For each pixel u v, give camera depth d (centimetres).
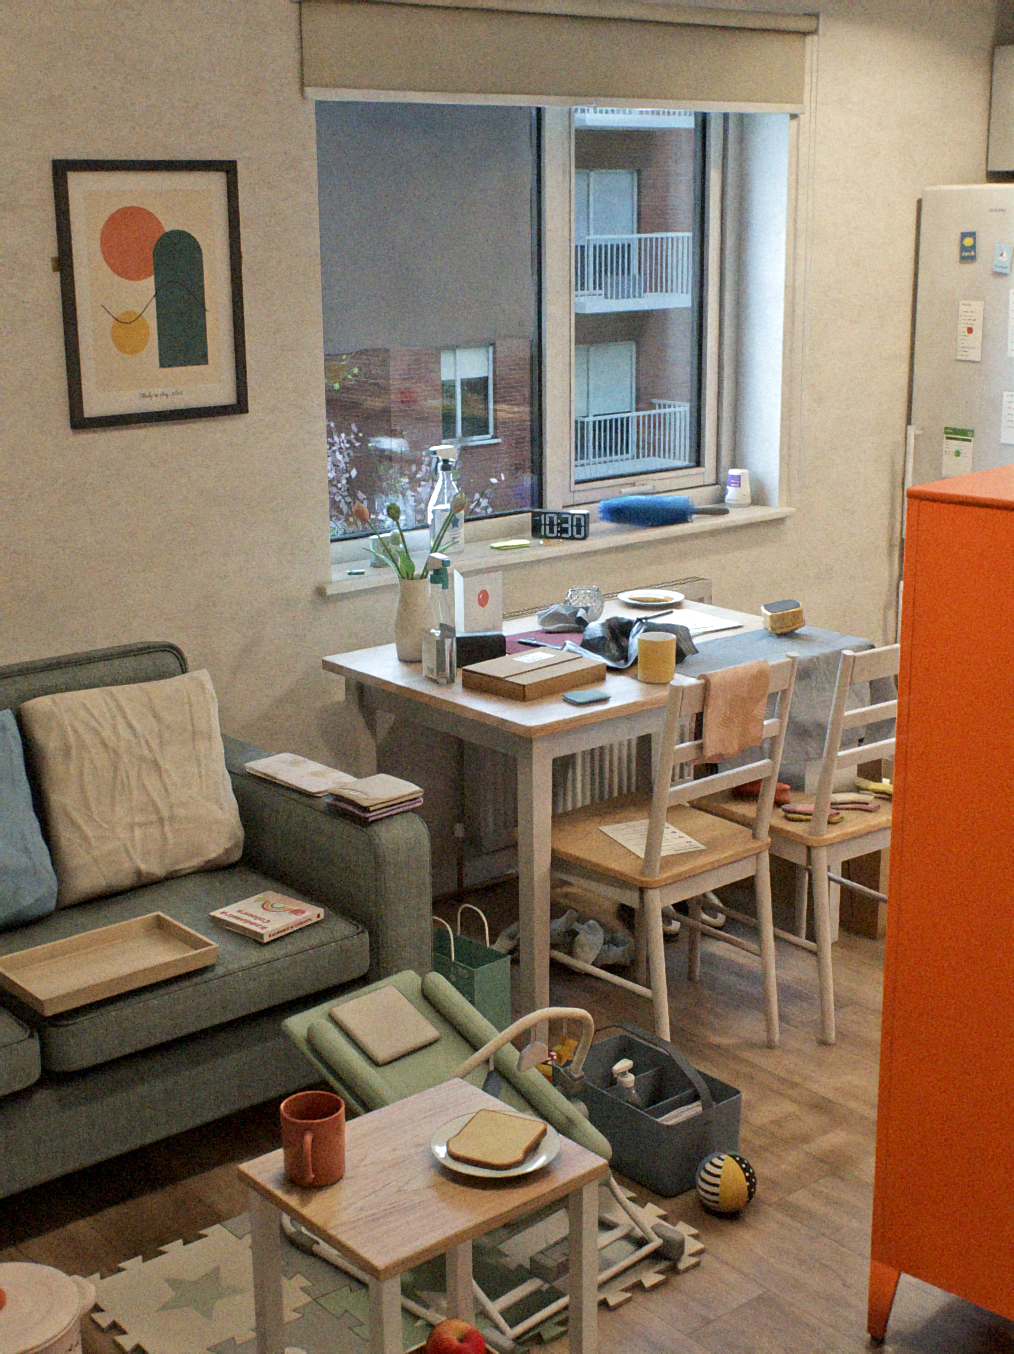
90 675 361.9
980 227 515.6
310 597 423.3
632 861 362.3
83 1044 302.6
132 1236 315.1
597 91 446.2
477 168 451.5
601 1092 333.2
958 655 249.4
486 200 455.2
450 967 362.4
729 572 512.9
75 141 365.2
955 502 244.8
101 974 312.7
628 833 377.8
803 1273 302.0
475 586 413.3
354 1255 214.1
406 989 325.2
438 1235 216.8
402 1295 292.6
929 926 261.4
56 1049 301.3
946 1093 265.0
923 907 261.4
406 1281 299.3
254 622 414.8
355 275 435.7
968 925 256.8
